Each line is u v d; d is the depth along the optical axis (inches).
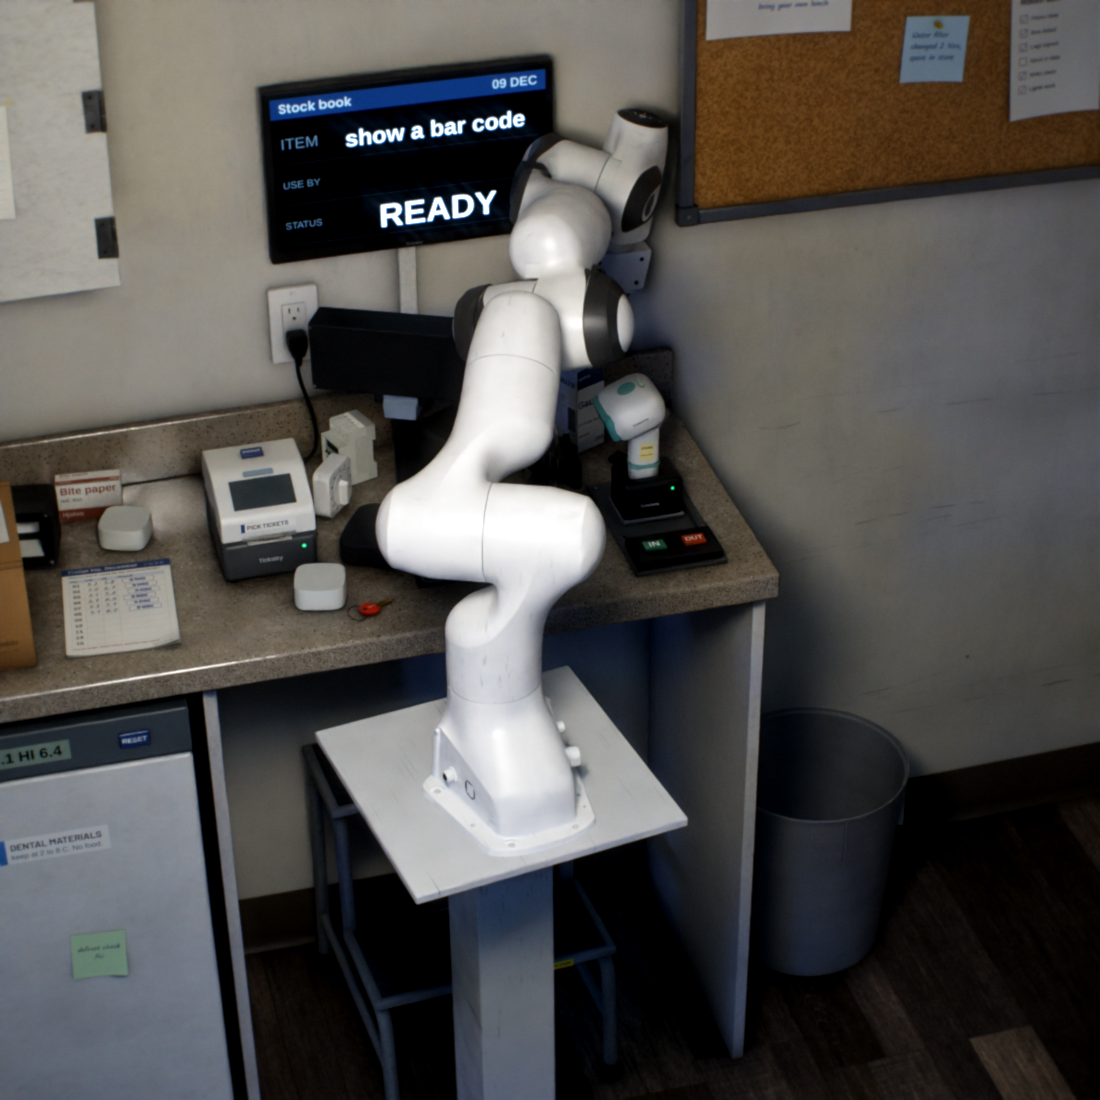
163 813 129.21
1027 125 143.51
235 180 132.75
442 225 134.33
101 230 121.60
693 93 136.41
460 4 130.94
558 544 106.81
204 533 135.27
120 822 128.77
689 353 146.15
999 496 157.90
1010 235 147.84
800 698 162.10
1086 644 166.51
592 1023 154.53
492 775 111.32
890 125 141.11
